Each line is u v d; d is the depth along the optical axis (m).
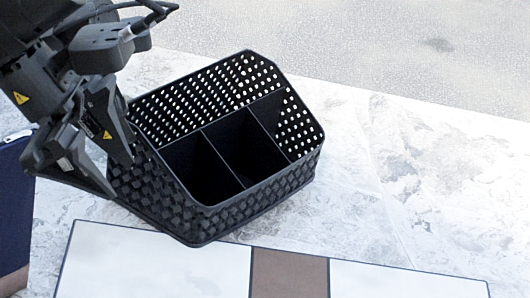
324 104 2.132
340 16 4.159
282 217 1.842
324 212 1.869
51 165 1.180
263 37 3.949
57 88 1.157
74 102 1.175
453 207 1.936
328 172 1.961
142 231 1.756
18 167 1.495
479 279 1.790
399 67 3.930
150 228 1.769
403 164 2.015
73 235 1.724
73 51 1.120
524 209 1.963
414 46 4.066
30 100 1.154
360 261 1.784
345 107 2.135
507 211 1.951
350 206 1.893
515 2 4.476
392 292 1.733
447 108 2.189
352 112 2.125
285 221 1.835
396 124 2.115
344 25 4.109
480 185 2.000
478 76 3.965
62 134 1.136
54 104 1.157
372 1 4.293
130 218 1.781
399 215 1.895
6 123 1.929
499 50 4.141
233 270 1.717
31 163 1.117
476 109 3.788
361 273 1.757
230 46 3.866
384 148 2.046
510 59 4.099
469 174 2.022
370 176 1.970
